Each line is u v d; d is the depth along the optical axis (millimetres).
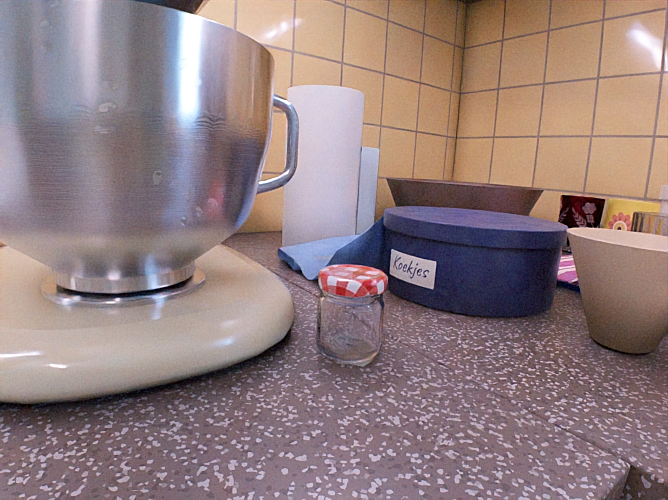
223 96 196
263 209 704
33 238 182
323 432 180
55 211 174
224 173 213
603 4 657
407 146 873
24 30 148
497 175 875
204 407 193
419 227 356
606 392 222
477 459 165
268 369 236
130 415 181
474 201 586
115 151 171
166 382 200
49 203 172
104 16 155
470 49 905
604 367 254
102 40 156
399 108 839
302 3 669
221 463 156
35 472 138
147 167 181
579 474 155
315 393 213
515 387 227
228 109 200
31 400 167
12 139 159
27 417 170
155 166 183
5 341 174
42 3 147
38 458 146
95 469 145
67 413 177
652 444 173
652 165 621
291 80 687
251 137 223
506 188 573
